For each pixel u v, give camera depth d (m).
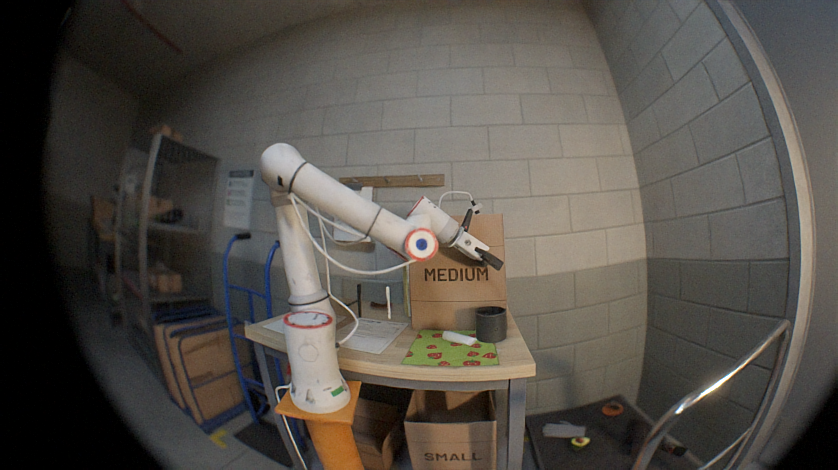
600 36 1.479
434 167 1.282
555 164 1.274
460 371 0.484
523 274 1.126
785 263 0.299
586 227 1.179
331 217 1.215
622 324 1.020
